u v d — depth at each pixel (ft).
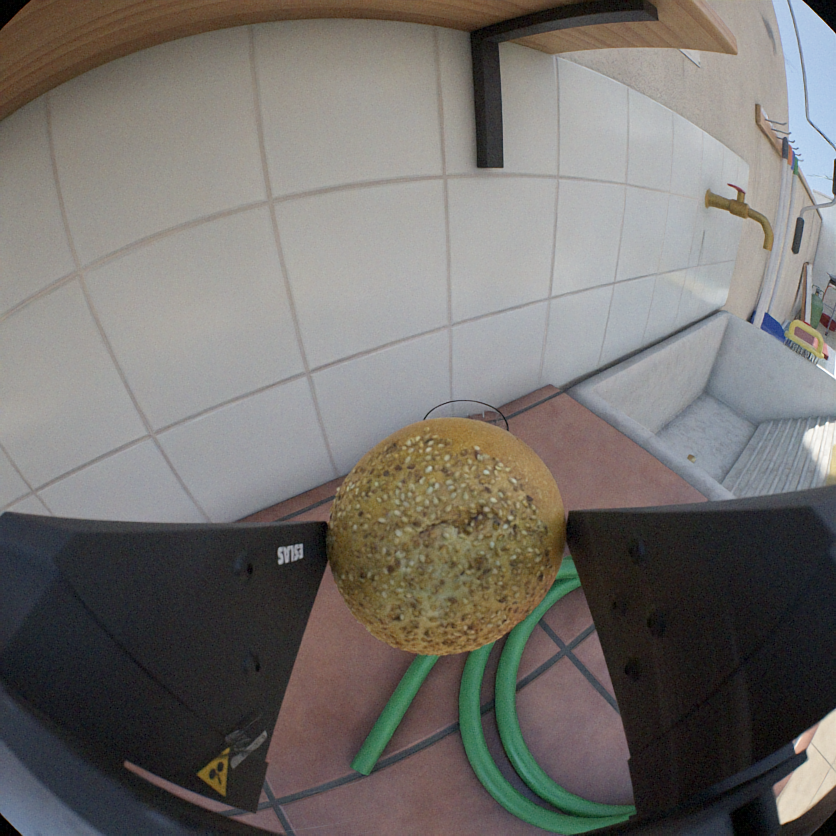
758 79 1.307
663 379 2.204
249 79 0.531
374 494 0.320
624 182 1.248
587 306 1.551
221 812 0.445
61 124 0.341
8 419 0.579
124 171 0.510
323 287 0.934
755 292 3.445
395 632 0.298
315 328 0.987
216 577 0.181
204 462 1.011
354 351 1.092
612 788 0.471
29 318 0.527
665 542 0.167
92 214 0.517
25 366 0.566
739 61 1.100
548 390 1.650
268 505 1.229
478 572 0.287
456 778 0.563
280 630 0.244
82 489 0.807
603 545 0.259
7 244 0.403
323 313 0.975
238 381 0.947
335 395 1.140
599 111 0.985
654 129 1.149
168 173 0.573
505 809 0.486
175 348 0.803
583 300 1.514
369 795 0.534
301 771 0.573
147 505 0.965
